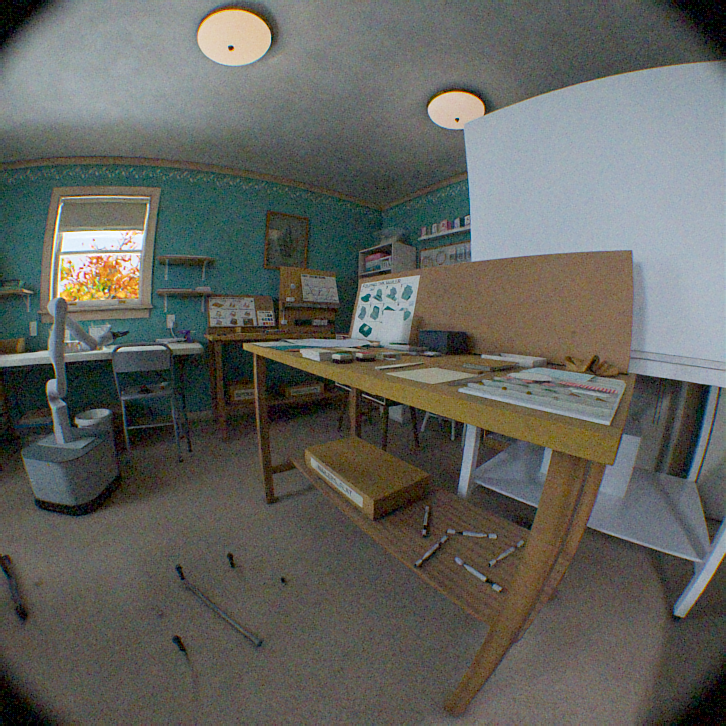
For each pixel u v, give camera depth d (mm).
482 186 948
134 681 317
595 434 206
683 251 444
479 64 984
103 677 281
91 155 1381
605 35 494
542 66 864
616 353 559
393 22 780
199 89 1122
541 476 1118
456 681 450
